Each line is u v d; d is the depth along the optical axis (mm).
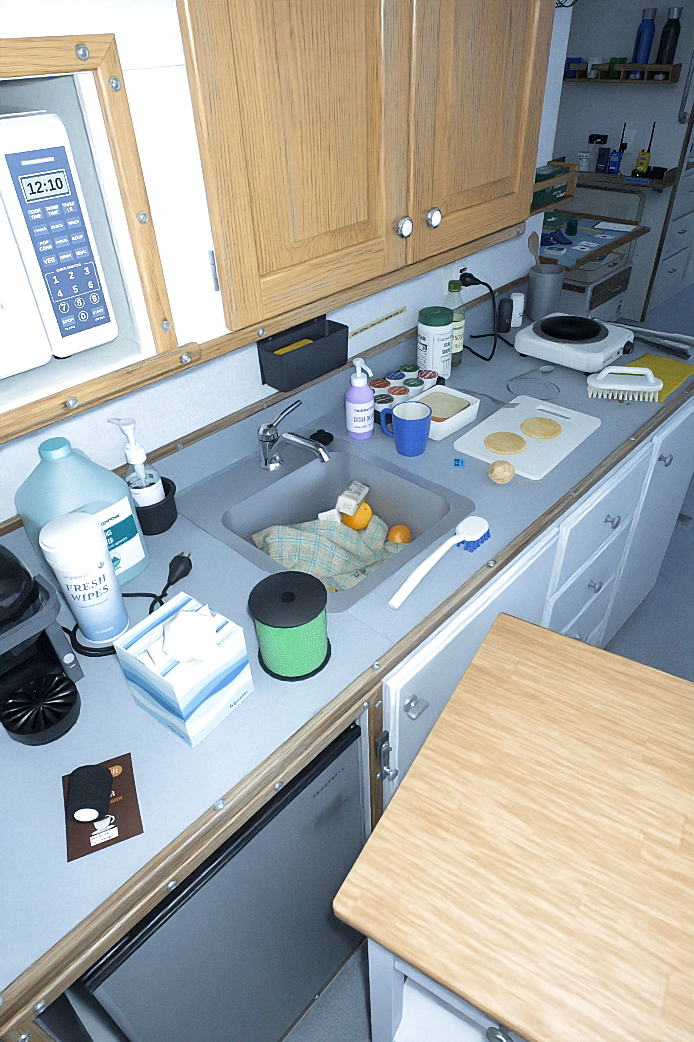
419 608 1034
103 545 918
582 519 1321
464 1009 729
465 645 1121
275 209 833
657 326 4228
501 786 803
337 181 888
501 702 900
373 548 1372
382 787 1137
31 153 637
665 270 4303
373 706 974
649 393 1558
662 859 728
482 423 1471
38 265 683
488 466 1350
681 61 3506
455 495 1269
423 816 776
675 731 855
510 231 1259
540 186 1672
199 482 1338
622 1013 618
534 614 1342
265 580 928
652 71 3570
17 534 1096
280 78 764
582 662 950
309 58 781
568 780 806
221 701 862
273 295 886
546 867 725
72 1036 1043
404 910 695
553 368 1694
